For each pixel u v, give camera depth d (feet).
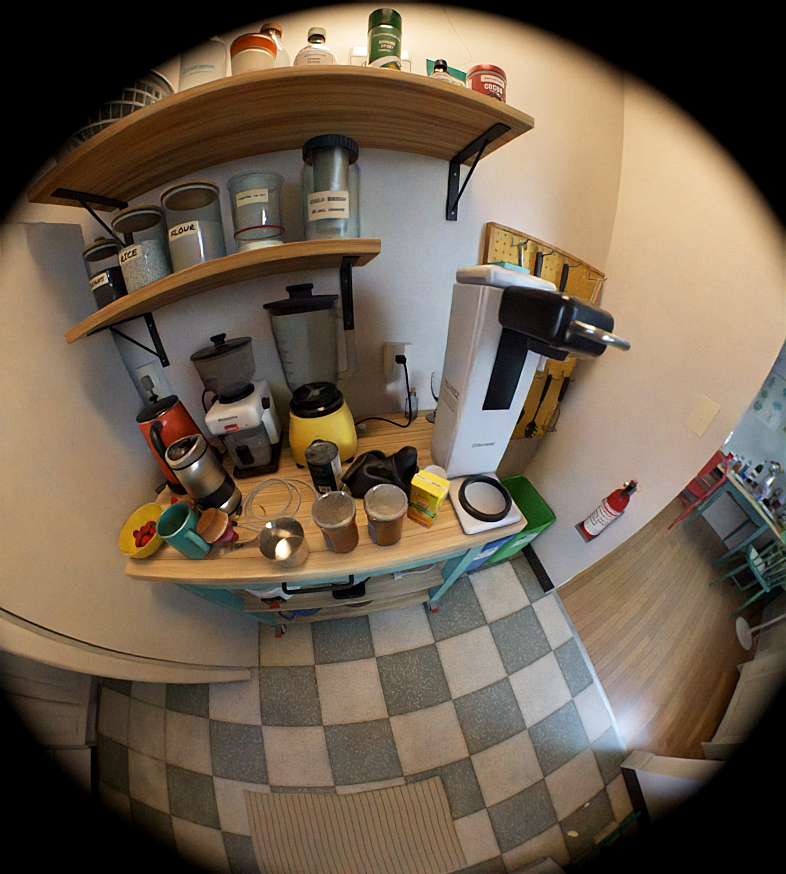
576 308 0.464
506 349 0.933
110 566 0.852
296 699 2.117
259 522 1.328
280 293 1.413
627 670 1.814
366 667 2.614
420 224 1.238
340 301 1.582
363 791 1.102
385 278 1.520
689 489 3.292
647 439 1.621
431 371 2.212
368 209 1.104
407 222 1.217
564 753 1.141
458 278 0.924
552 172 0.823
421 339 1.957
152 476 1.526
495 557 3.733
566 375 2.485
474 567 3.757
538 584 3.520
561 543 3.076
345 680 2.437
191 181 0.410
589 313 0.473
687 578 2.642
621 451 1.987
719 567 2.375
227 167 0.593
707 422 0.908
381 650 2.830
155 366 1.349
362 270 1.442
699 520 3.825
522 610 3.186
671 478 1.351
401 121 0.470
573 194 0.949
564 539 3.013
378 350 1.953
